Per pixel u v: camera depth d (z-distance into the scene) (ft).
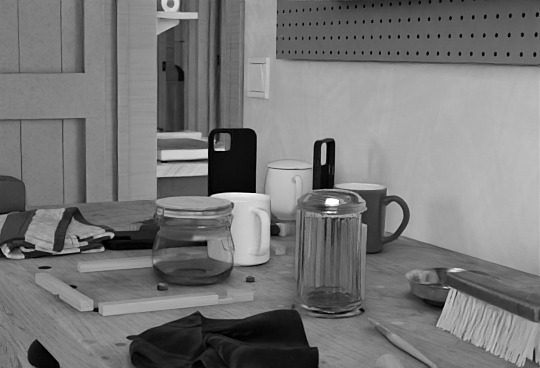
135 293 3.964
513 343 3.124
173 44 31.457
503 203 4.559
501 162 4.555
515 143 4.463
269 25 6.541
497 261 4.620
